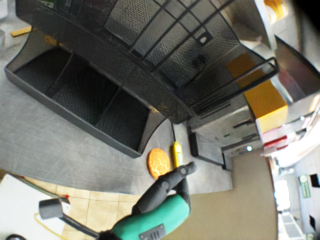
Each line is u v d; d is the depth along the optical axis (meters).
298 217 2.566
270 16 0.159
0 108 0.150
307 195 1.492
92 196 0.951
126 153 0.295
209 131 0.511
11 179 0.438
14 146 0.156
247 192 0.631
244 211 0.592
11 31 0.180
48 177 0.181
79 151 0.237
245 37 0.275
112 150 0.286
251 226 0.503
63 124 0.233
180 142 0.473
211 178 0.546
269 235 0.377
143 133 0.356
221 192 0.801
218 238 0.646
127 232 0.126
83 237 0.751
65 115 0.225
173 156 0.402
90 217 0.863
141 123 0.378
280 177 4.471
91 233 0.113
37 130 0.194
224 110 0.409
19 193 0.442
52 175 0.187
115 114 0.327
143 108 0.409
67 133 0.233
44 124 0.207
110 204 1.016
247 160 0.711
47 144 0.200
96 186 0.232
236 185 0.721
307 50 0.211
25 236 0.363
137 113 0.380
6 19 0.166
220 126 0.464
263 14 0.143
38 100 0.205
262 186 0.555
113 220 0.966
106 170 0.259
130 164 0.302
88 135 0.262
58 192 0.793
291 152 1.819
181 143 0.475
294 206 3.083
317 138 1.036
